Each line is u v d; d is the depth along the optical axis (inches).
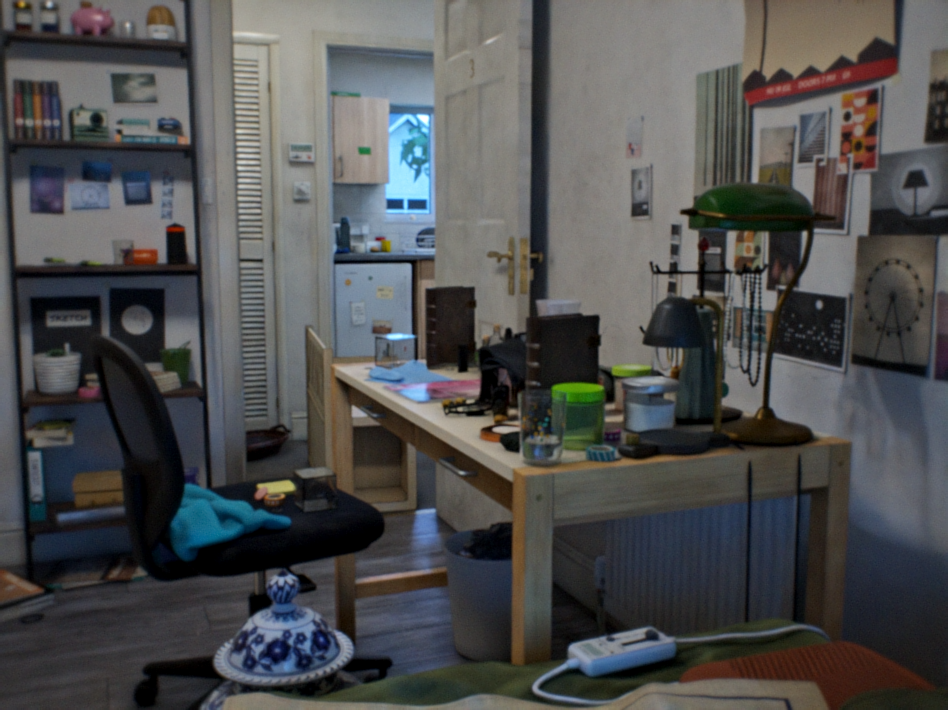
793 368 77.47
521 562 55.66
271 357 194.19
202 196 127.90
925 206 64.46
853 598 72.49
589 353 66.94
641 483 57.61
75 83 120.83
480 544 98.19
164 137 119.37
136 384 70.55
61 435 116.88
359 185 284.70
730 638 51.88
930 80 63.48
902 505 67.63
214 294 130.33
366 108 270.69
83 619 107.54
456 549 102.62
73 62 120.46
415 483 149.01
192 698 89.62
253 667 52.22
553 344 64.67
